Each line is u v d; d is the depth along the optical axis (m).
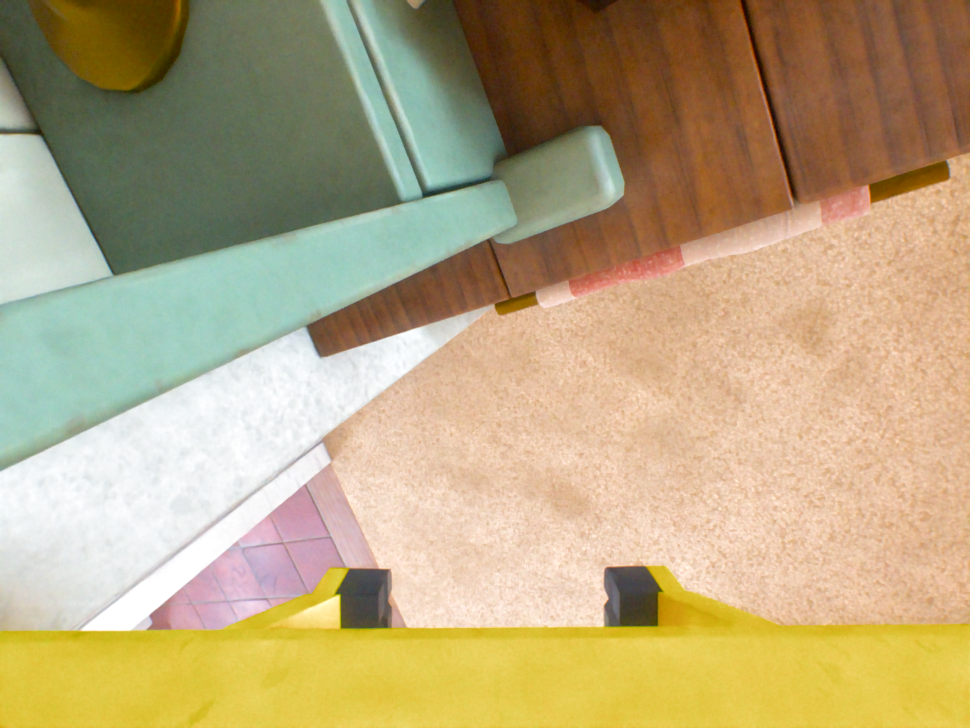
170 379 0.115
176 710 0.073
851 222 1.024
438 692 0.076
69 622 0.253
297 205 0.236
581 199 0.279
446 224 0.227
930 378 1.059
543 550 1.521
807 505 1.222
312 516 1.810
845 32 0.249
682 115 0.282
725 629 0.093
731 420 1.222
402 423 1.553
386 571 0.138
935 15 0.236
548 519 1.482
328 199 0.230
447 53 0.277
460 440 1.501
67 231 0.277
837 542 1.225
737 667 0.081
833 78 0.255
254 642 0.089
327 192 0.229
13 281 0.253
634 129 0.292
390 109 0.227
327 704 0.074
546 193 0.284
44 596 0.247
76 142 0.269
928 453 1.102
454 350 1.417
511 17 0.296
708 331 1.178
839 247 1.043
